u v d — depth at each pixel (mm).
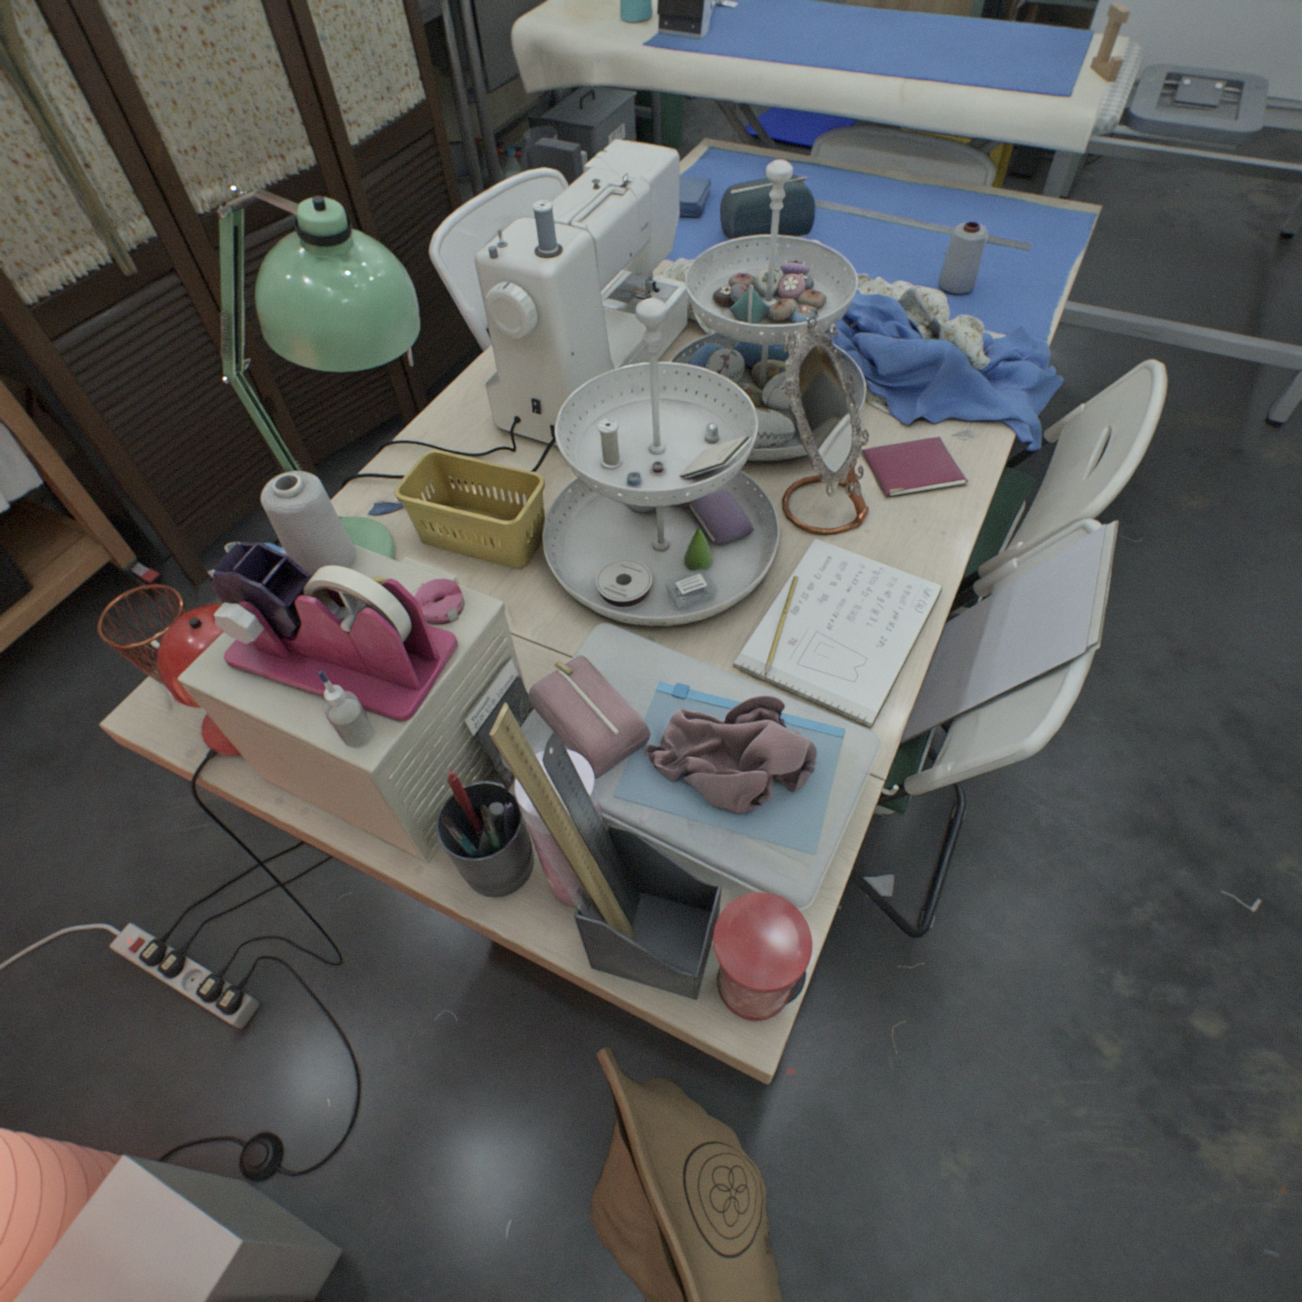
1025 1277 1260
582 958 840
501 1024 1505
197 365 1943
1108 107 1624
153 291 1789
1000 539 1511
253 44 1711
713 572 1137
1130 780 1746
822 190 1791
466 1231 1322
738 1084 1432
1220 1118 1374
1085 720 1836
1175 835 1670
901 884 1631
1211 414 2436
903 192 1771
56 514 2099
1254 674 1891
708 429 1024
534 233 1125
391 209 2162
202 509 2103
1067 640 1014
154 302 1802
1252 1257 1264
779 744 802
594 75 1947
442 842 810
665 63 1867
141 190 1682
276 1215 1266
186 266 1820
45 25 1458
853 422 1142
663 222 1299
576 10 2073
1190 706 1847
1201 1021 1463
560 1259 1295
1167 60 1896
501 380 1252
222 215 763
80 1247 1021
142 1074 1478
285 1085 1458
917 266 1594
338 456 2474
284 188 1894
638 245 1255
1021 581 1206
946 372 1295
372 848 920
